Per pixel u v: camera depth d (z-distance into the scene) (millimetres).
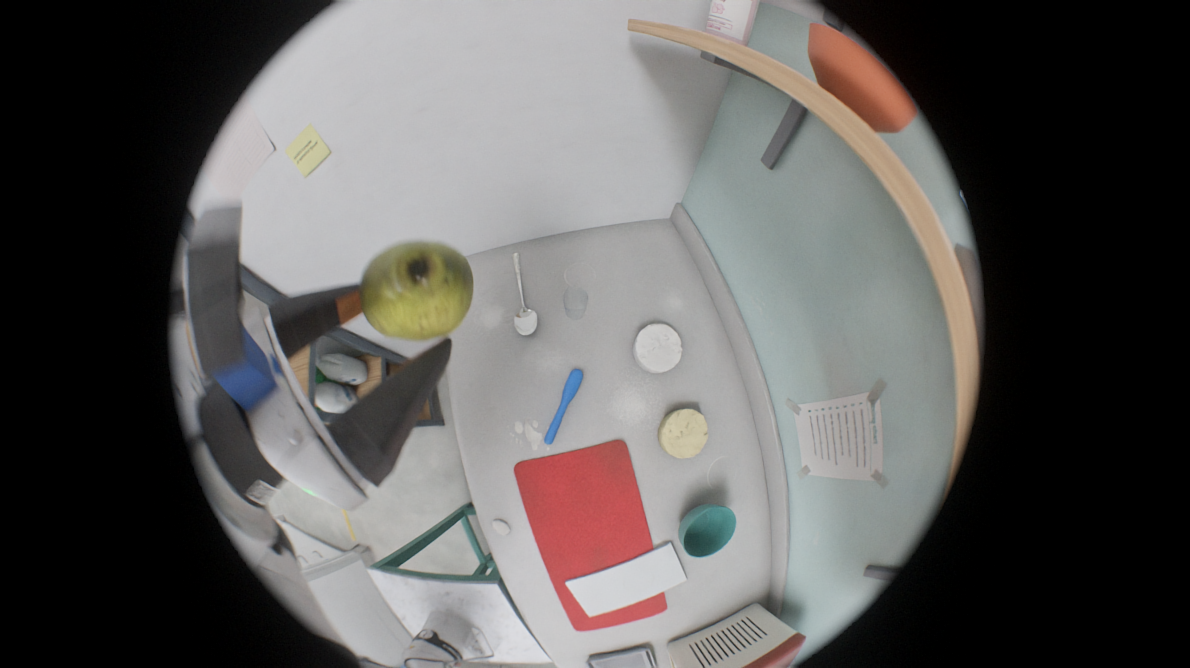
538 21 137
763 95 188
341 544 785
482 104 245
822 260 227
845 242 179
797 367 312
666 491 383
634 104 291
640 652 190
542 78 228
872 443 141
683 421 400
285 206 199
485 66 188
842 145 118
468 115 254
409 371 101
